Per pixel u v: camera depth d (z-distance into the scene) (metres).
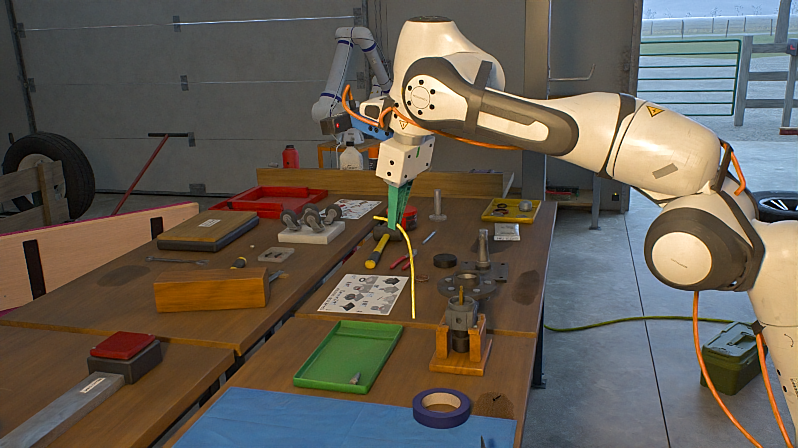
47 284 2.658
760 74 9.704
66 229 2.595
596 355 3.271
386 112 1.034
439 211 2.596
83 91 6.724
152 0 6.236
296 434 1.252
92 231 2.660
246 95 6.266
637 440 2.601
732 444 2.556
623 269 4.383
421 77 0.895
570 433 2.660
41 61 6.751
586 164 0.874
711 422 2.699
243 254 2.281
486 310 1.766
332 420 1.292
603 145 0.844
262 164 6.433
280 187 3.018
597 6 5.303
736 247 0.769
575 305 3.855
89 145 6.895
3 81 7.012
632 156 0.829
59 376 1.500
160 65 6.411
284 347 1.600
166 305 1.819
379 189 3.076
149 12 6.280
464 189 2.969
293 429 1.267
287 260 2.206
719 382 2.897
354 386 1.378
